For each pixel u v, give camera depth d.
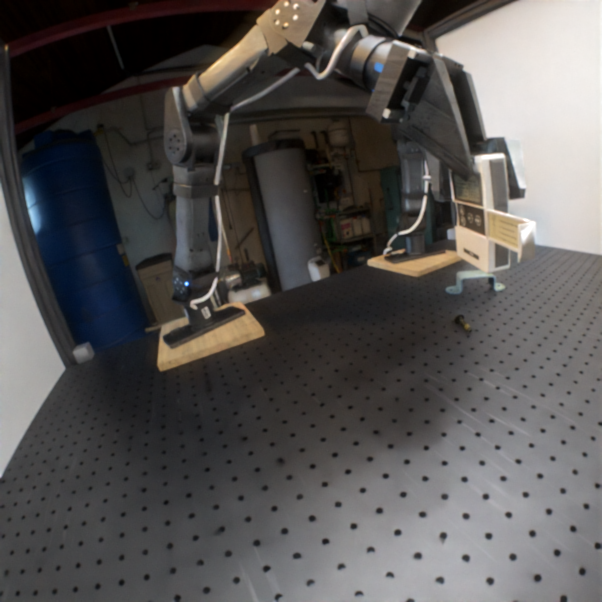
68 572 0.132
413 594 0.115
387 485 0.206
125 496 0.228
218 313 0.636
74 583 0.123
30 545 0.146
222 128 0.416
